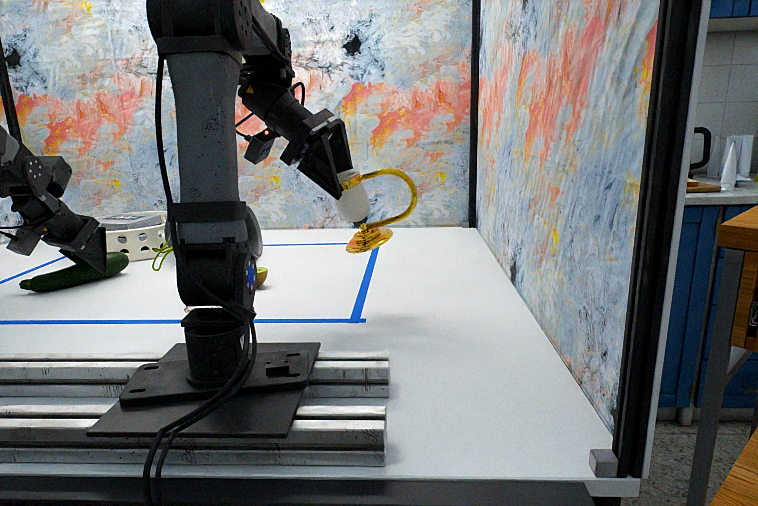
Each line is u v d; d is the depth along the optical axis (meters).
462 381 0.607
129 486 0.451
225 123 0.493
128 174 1.478
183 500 0.432
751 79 2.059
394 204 1.459
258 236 1.240
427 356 0.674
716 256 1.685
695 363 1.764
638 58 0.430
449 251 1.200
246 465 0.469
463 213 1.456
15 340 0.765
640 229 0.392
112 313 0.864
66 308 0.895
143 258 1.198
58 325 0.818
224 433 0.444
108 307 0.894
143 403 0.489
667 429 1.838
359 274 1.041
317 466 0.465
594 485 0.441
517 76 0.887
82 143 1.461
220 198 0.492
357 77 1.373
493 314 0.810
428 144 1.410
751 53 2.033
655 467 1.644
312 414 0.479
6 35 1.392
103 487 0.451
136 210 1.505
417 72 1.361
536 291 0.779
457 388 0.592
